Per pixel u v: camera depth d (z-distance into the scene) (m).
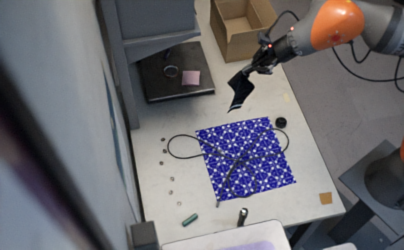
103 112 0.830
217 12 1.866
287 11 1.194
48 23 0.407
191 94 1.826
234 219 1.554
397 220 1.704
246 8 2.077
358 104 2.959
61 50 0.455
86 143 0.509
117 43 1.312
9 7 0.274
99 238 0.395
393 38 1.136
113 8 1.191
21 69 0.274
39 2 0.381
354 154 2.740
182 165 1.671
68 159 0.376
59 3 0.508
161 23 1.304
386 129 2.849
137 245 0.773
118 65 1.399
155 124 1.774
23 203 0.212
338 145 2.775
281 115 1.810
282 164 1.679
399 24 1.125
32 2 0.350
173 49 1.945
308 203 1.593
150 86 1.825
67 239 0.293
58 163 0.277
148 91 1.810
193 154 1.699
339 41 1.138
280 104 1.842
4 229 0.180
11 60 0.255
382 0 3.553
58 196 0.291
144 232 0.786
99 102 0.785
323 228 2.454
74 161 0.404
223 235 0.993
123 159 1.175
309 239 2.417
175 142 1.728
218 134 1.751
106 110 0.915
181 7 1.268
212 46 2.021
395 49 1.161
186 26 1.340
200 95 1.861
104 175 0.636
